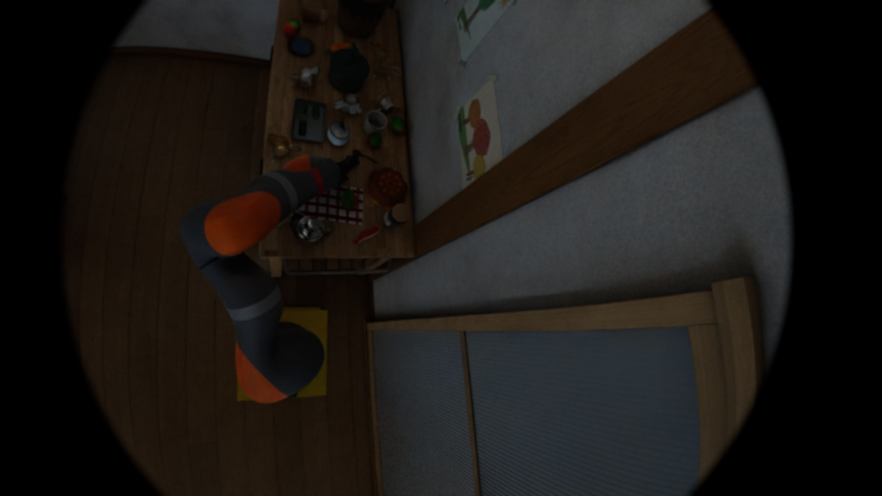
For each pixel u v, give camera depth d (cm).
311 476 173.1
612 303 55.4
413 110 152.7
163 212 174.8
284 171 89.3
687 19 44.7
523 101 83.1
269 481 163.4
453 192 116.1
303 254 124.1
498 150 92.5
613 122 58.3
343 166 120.1
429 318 123.3
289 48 141.4
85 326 142.4
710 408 39.0
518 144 84.9
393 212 128.7
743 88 37.5
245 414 168.0
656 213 52.0
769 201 36.2
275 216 77.1
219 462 155.7
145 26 167.1
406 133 158.8
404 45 166.6
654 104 50.8
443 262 122.0
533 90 79.7
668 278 49.9
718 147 42.7
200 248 68.1
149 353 155.2
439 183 126.4
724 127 41.6
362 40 161.9
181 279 171.1
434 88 132.2
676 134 48.6
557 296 72.0
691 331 42.9
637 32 53.7
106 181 163.6
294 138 132.3
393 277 174.1
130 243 163.3
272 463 166.7
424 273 137.6
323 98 144.3
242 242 67.8
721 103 41.4
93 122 165.0
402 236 143.7
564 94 70.6
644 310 49.8
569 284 69.0
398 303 166.1
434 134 131.4
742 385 34.2
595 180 63.5
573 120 67.0
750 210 38.7
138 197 170.3
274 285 79.8
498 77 92.9
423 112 142.0
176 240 174.6
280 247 121.2
